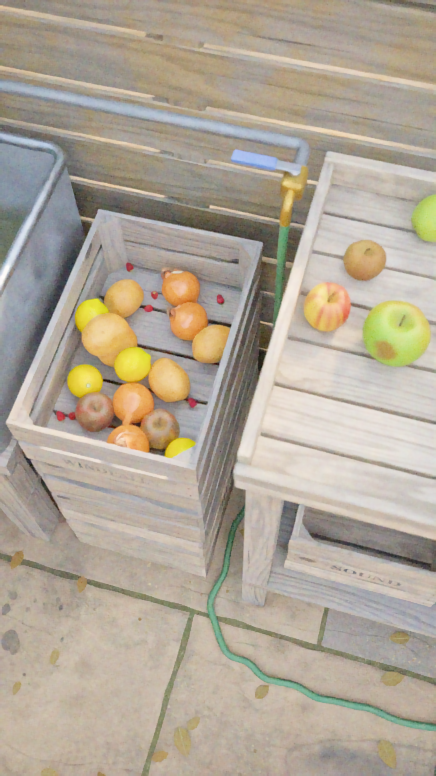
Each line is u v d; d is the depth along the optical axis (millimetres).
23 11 1269
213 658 1745
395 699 1700
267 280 1715
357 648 1750
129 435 1293
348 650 1748
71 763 1651
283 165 1182
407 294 1182
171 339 1487
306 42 1155
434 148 1263
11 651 1758
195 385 1440
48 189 1313
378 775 1632
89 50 1286
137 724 1684
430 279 1194
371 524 1663
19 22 1275
